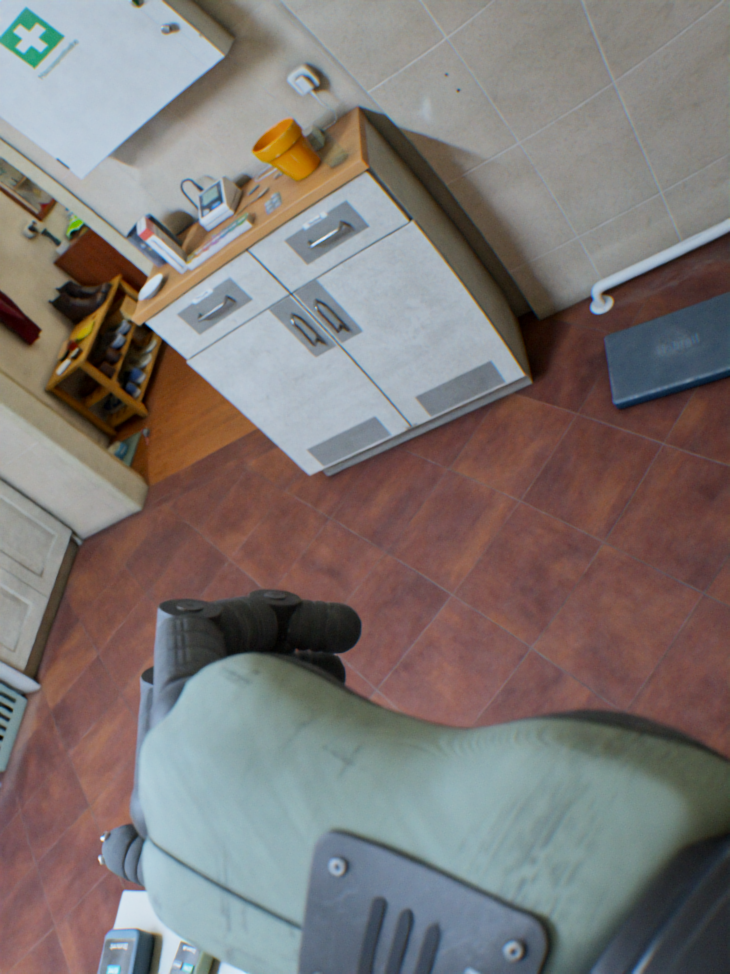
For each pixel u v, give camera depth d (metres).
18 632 3.230
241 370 2.075
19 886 2.499
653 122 1.368
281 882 0.111
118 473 3.293
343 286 1.751
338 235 1.633
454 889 0.086
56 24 1.484
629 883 0.070
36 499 3.475
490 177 1.626
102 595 3.185
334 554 2.190
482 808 0.089
